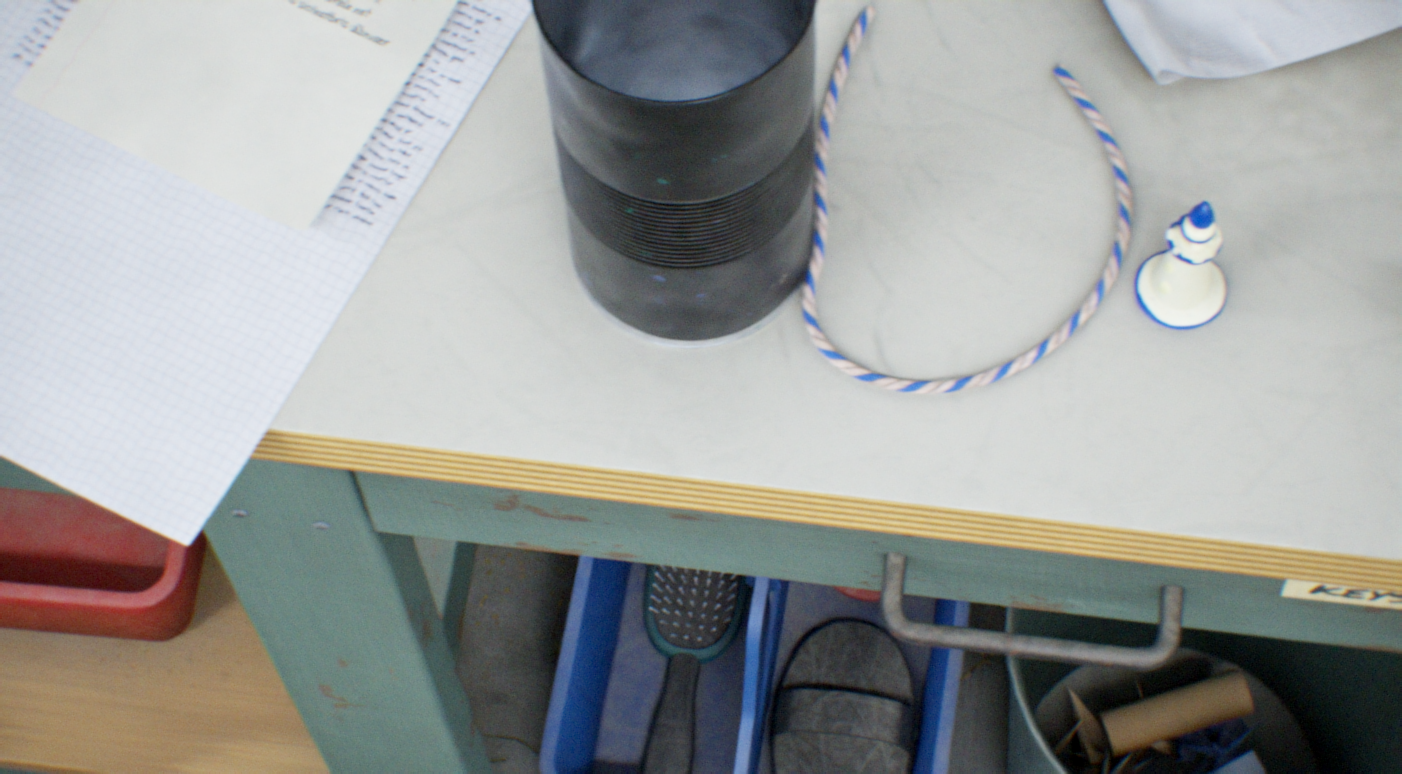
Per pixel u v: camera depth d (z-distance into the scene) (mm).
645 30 1090
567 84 972
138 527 1852
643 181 1004
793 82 981
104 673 1816
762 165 1011
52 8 1203
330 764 1694
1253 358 1122
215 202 1163
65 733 1800
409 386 1126
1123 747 1902
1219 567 1120
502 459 1119
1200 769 1915
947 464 1106
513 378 1127
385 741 1631
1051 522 1101
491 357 1131
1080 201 1153
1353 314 1129
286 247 1153
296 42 1192
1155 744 1909
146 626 1778
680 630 2004
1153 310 1126
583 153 1011
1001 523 1109
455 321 1138
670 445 1113
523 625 2033
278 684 1810
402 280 1146
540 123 1175
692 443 1113
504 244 1152
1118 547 1115
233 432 1119
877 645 1994
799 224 1088
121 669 1817
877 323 1133
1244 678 1997
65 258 1153
